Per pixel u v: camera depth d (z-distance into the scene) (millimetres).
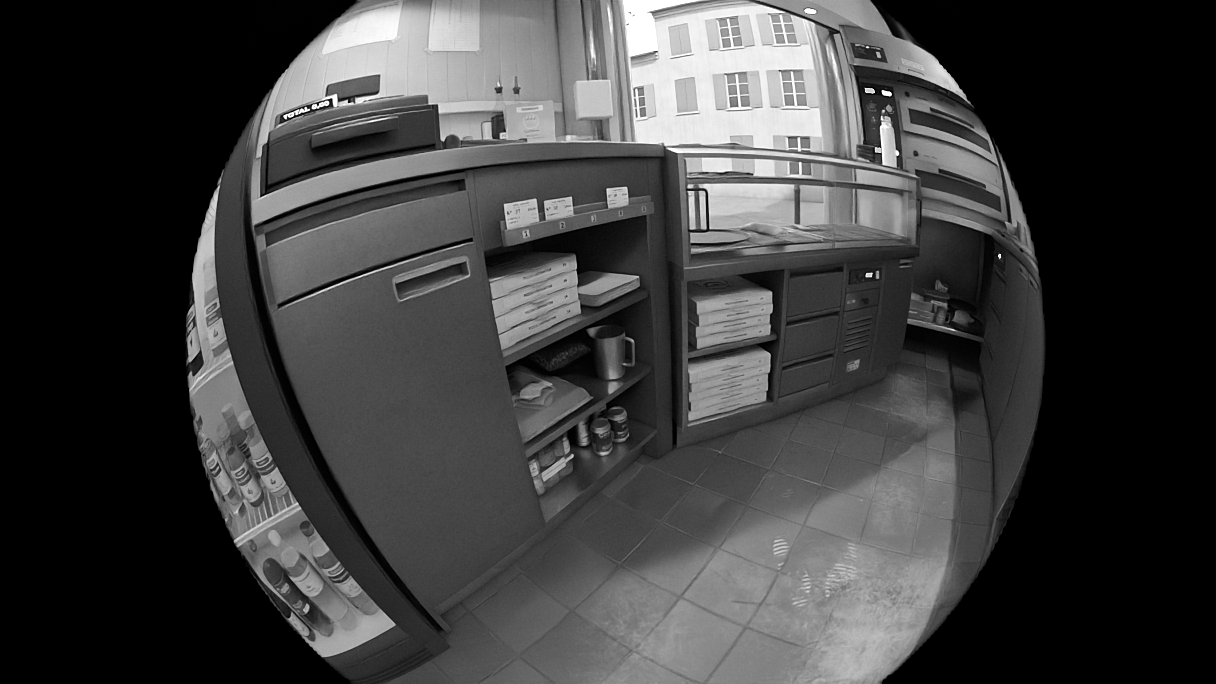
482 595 938
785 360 1419
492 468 854
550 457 1130
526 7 1128
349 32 644
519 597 939
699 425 1416
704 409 1425
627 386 1229
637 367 1307
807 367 1469
